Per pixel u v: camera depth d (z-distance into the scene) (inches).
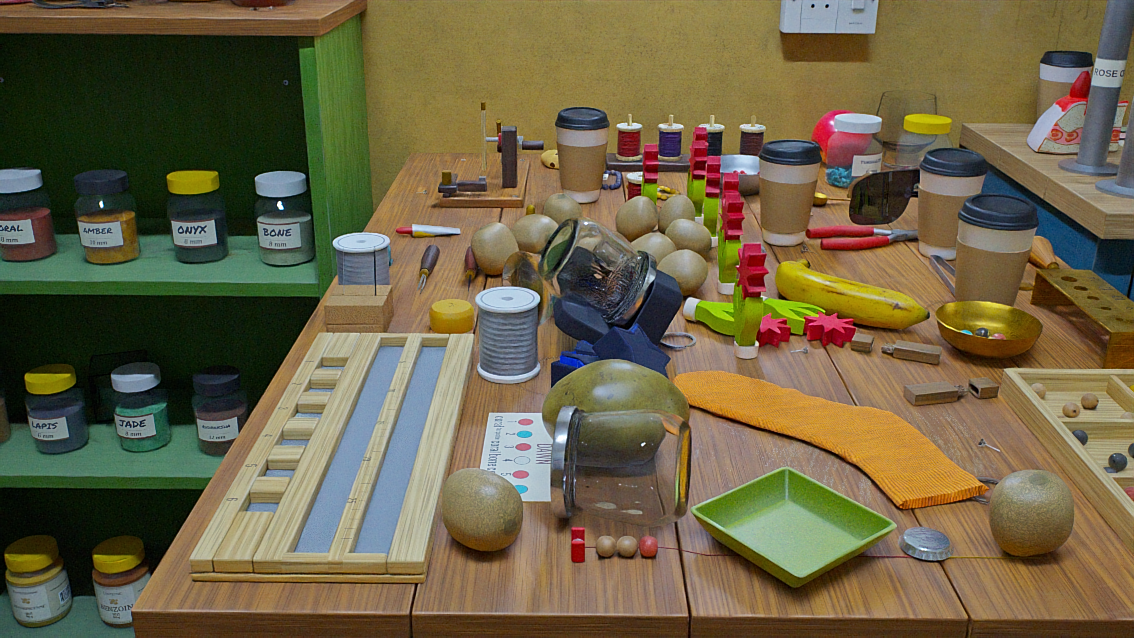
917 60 58.57
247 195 61.18
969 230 36.02
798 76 58.92
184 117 59.49
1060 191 47.62
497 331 31.98
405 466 27.42
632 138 56.70
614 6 57.53
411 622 22.76
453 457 28.39
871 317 36.33
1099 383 31.77
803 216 44.49
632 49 58.39
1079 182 47.84
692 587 23.22
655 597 22.89
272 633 22.53
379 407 30.49
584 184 50.33
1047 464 28.31
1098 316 34.50
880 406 31.39
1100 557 24.39
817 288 37.10
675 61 58.63
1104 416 30.44
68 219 61.30
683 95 59.33
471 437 29.43
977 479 27.30
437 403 29.94
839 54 58.46
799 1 56.04
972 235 35.97
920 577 23.63
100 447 58.99
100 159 60.41
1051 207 49.55
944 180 42.09
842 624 22.40
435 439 28.00
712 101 59.45
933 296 39.87
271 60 58.29
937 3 57.42
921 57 58.50
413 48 58.41
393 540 23.71
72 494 68.78
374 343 33.80
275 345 64.75
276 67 58.43
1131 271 45.48
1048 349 35.38
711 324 36.35
